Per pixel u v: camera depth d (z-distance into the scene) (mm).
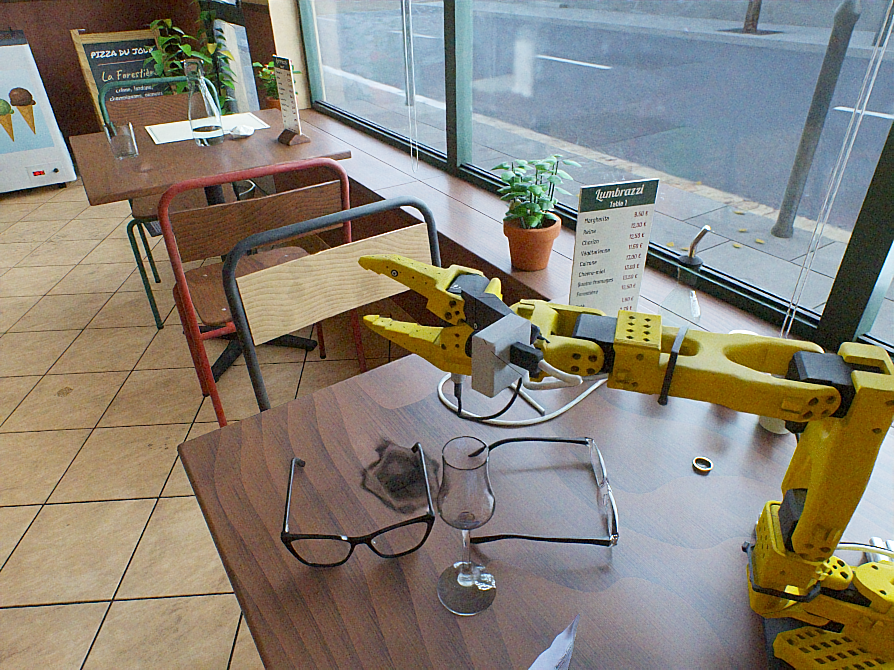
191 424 1863
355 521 602
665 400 370
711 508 607
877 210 912
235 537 589
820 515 375
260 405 1077
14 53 3335
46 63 3953
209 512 616
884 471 644
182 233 1293
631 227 771
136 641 1271
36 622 1313
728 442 687
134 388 2022
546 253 1301
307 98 2762
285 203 1368
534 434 705
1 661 1241
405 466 665
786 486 433
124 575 1411
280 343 2190
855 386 337
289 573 553
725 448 679
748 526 587
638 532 584
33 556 1458
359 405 757
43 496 1622
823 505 371
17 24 3789
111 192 1473
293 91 1728
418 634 501
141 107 2328
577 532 585
